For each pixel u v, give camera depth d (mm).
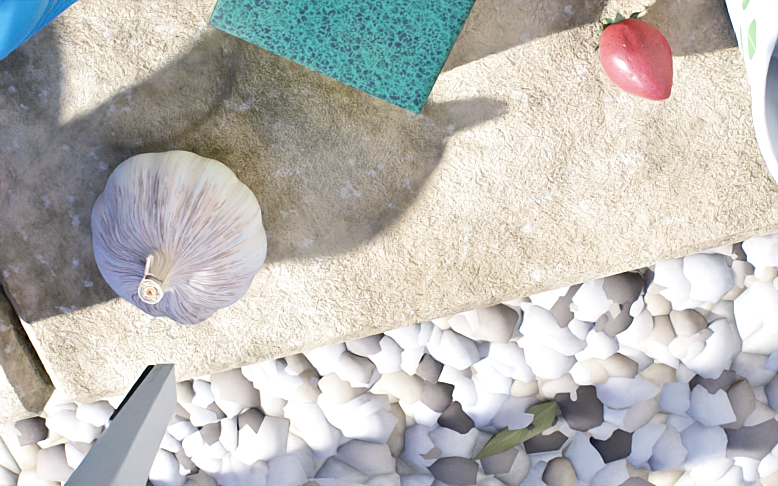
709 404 441
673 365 437
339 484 481
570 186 379
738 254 413
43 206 401
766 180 371
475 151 377
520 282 397
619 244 387
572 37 356
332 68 335
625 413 448
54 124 386
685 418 452
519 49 359
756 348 434
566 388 447
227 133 382
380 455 471
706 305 427
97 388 436
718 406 441
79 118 384
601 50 339
